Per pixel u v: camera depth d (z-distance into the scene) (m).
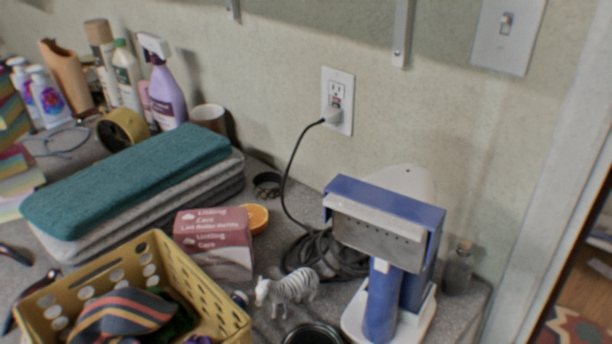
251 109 0.930
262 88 0.870
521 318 0.658
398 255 0.431
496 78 0.530
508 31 0.492
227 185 0.833
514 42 0.491
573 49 0.457
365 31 0.635
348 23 0.650
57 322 0.630
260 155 0.987
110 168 0.747
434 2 0.542
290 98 0.823
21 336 0.612
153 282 0.688
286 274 0.679
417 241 0.376
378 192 0.422
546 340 1.559
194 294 0.607
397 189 0.435
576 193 0.515
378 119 0.693
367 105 0.696
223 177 0.819
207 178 0.787
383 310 0.534
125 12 1.140
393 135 0.686
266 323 0.621
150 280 0.692
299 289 0.603
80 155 1.009
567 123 0.481
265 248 0.744
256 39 0.815
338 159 0.804
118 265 0.595
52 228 0.627
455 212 0.667
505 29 0.493
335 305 0.643
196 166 0.775
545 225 0.557
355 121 0.730
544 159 0.520
